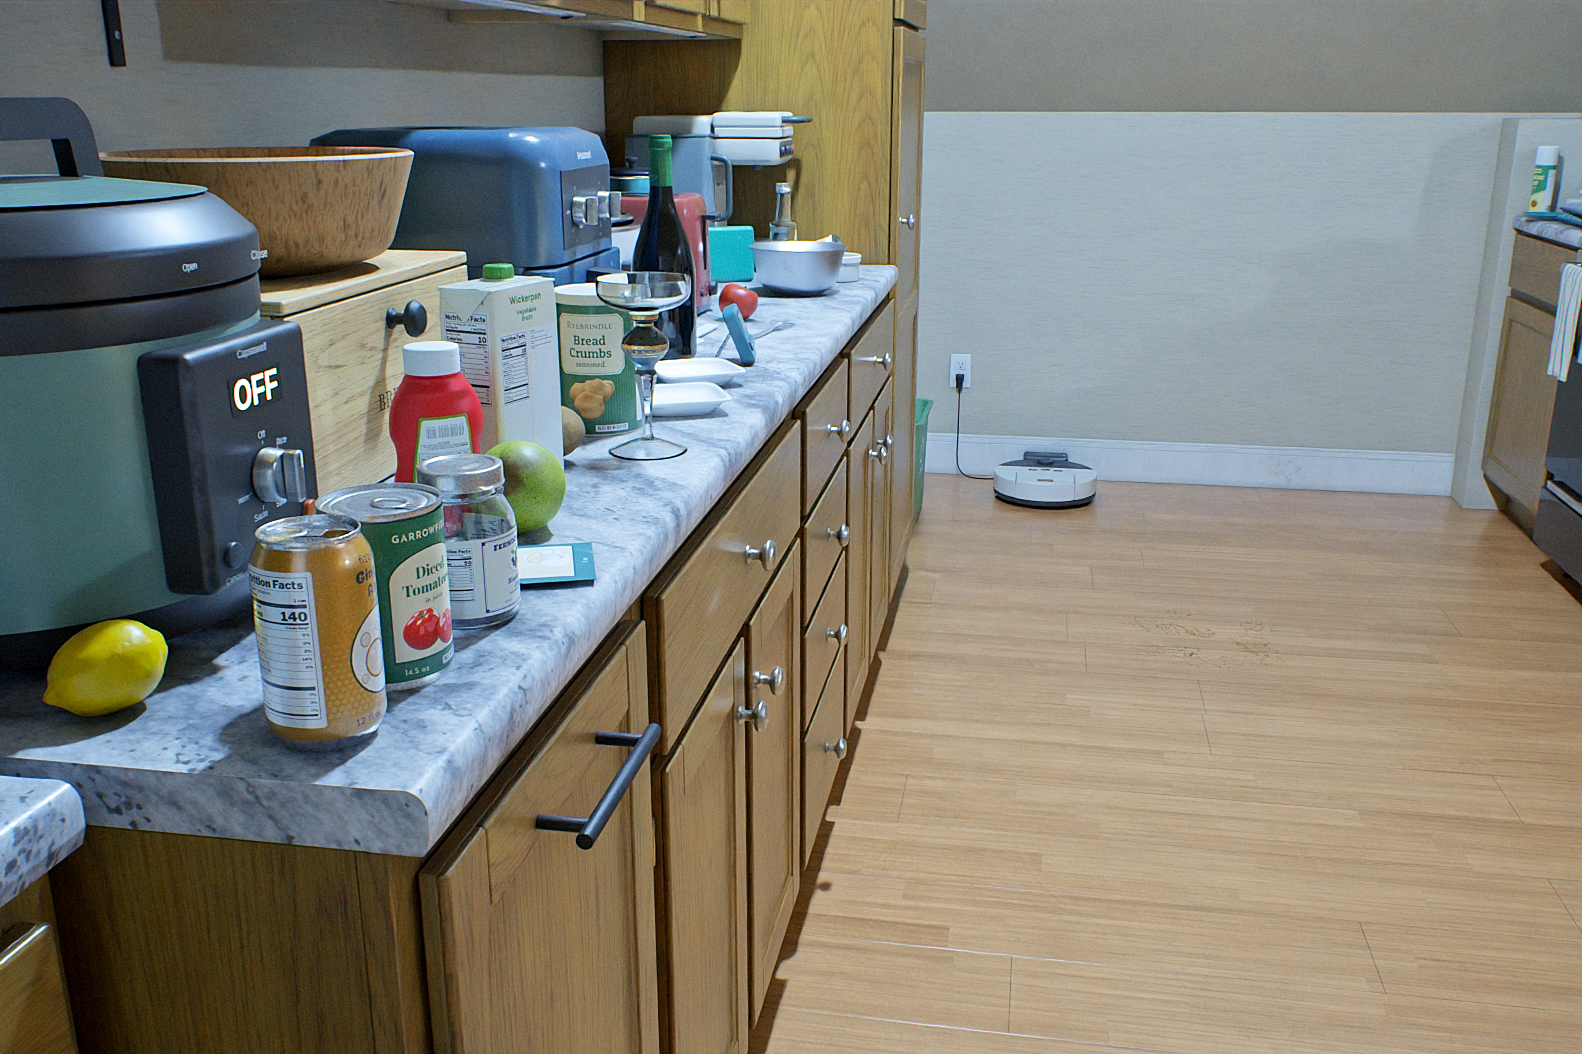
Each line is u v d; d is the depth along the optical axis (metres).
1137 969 2.135
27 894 0.750
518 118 2.538
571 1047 1.045
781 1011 2.038
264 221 1.203
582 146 1.640
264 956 0.789
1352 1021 2.015
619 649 1.102
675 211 1.887
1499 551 4.078
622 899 1.162
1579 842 2.496
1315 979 2.111
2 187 0.854
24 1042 0.723
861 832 2.531
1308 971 2.130
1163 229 4.569
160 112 1.517
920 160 3.447
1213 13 4.059
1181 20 4.098
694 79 2.970
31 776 0.781
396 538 0.840
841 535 2.172
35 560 0.841
